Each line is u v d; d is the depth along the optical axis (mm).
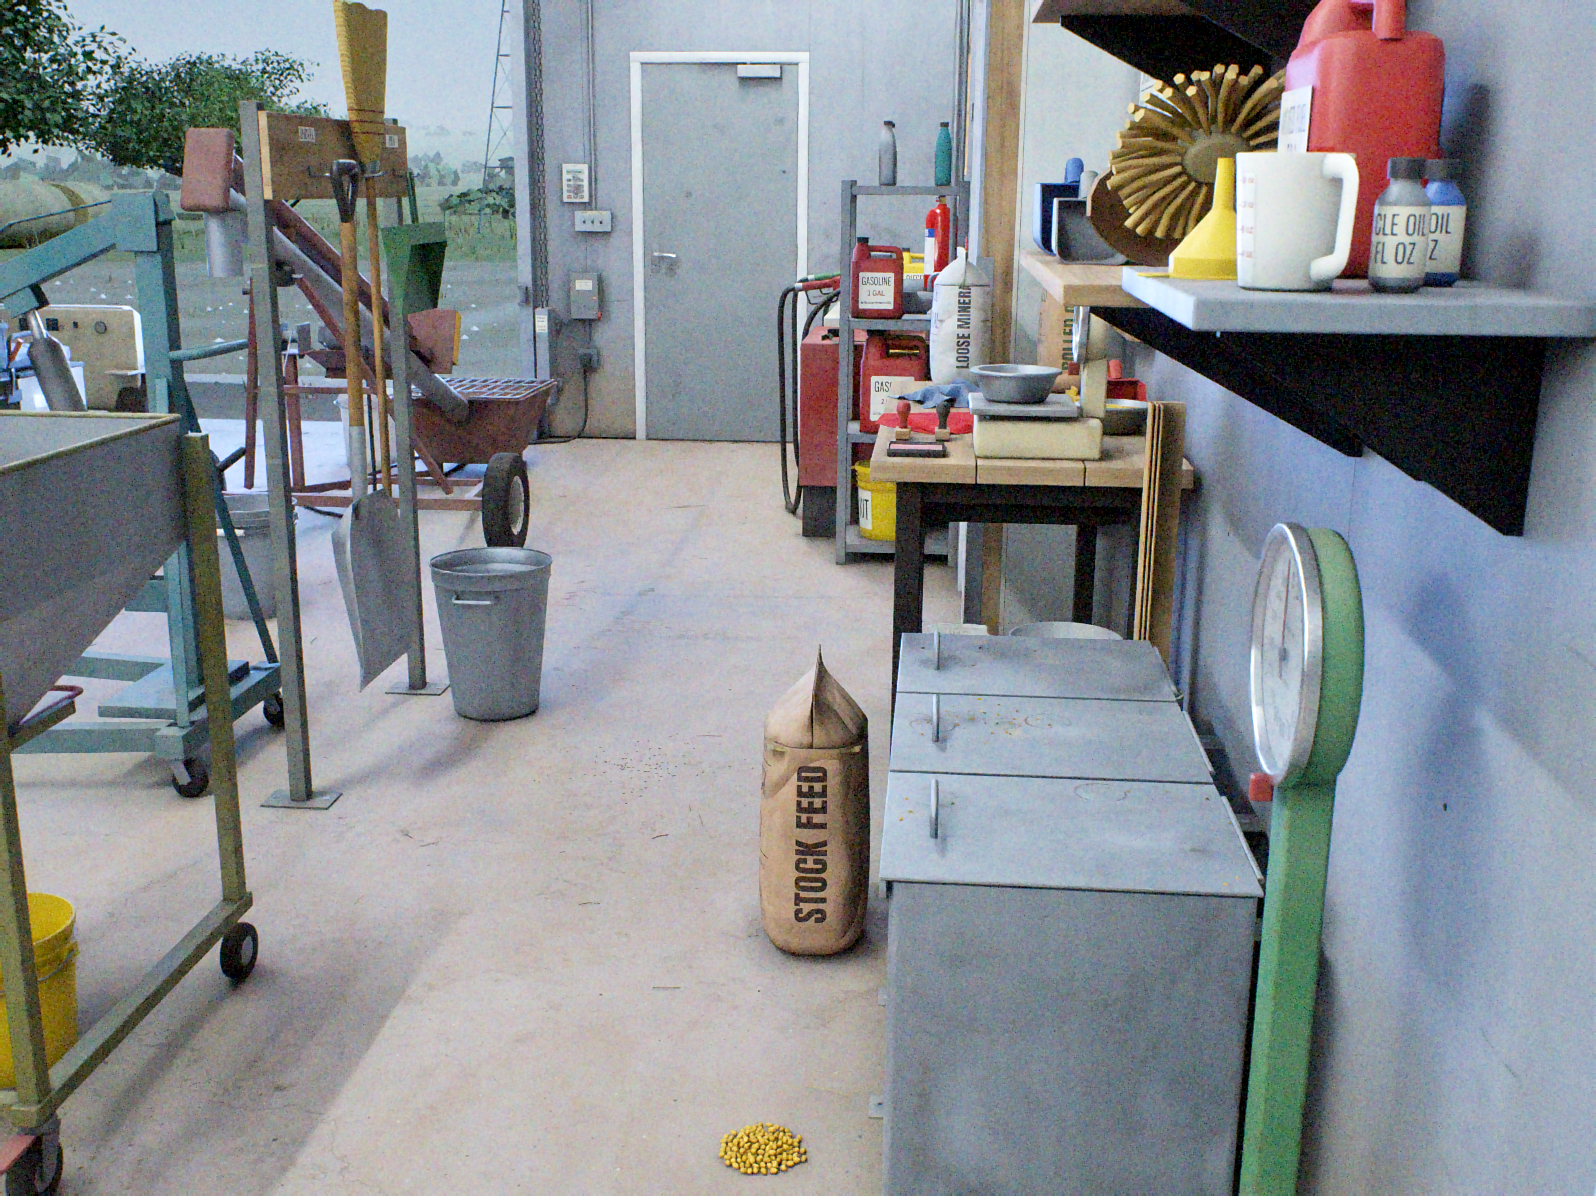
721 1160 2387
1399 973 1659
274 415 3514
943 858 1911
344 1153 2396
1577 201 1255
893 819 2028
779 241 8761
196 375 11925
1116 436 3346
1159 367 3602
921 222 8661
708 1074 2617
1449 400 1326
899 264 5936
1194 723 2982
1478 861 1433
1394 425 1335
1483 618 1439
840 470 6056
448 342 7029
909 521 3090
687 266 8839
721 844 3530
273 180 3398
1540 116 1338
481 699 4292
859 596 5670
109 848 3481
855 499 6571
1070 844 1955
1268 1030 1566
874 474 3023
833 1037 2734
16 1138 2226
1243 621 2544
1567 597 1250
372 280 3906
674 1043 2711
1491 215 1450
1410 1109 1608
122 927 3114
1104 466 2984
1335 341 1323
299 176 3534
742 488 7667
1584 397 1229
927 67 8463
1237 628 2592
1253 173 1280
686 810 3720
